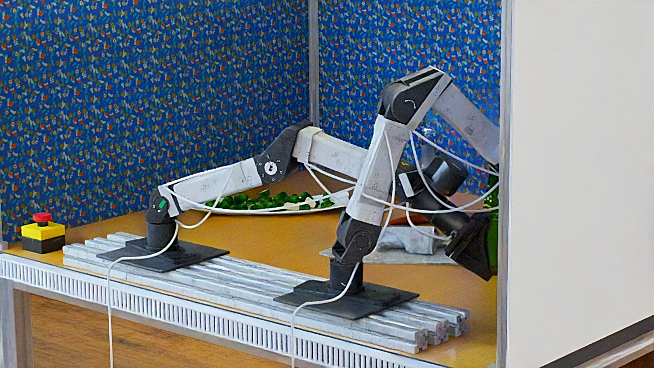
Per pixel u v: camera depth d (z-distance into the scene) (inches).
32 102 139.48
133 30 147.41
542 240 104.10
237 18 157.79
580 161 106.40
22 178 139.79
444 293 123.24
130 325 229.63
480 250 118.53
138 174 150.40
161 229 127.33
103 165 146.86
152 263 125.84
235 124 159.66
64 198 143.80
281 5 162.47
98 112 145.50
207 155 157.20
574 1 103.07
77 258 131.68
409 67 159.15
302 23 165.32
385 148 113.78
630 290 114.13
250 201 149.03
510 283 101.87
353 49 163.57
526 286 103.38
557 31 102.01
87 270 130.79
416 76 114.83
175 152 153.75
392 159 112.75
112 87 146.39
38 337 224.61
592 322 110.59
